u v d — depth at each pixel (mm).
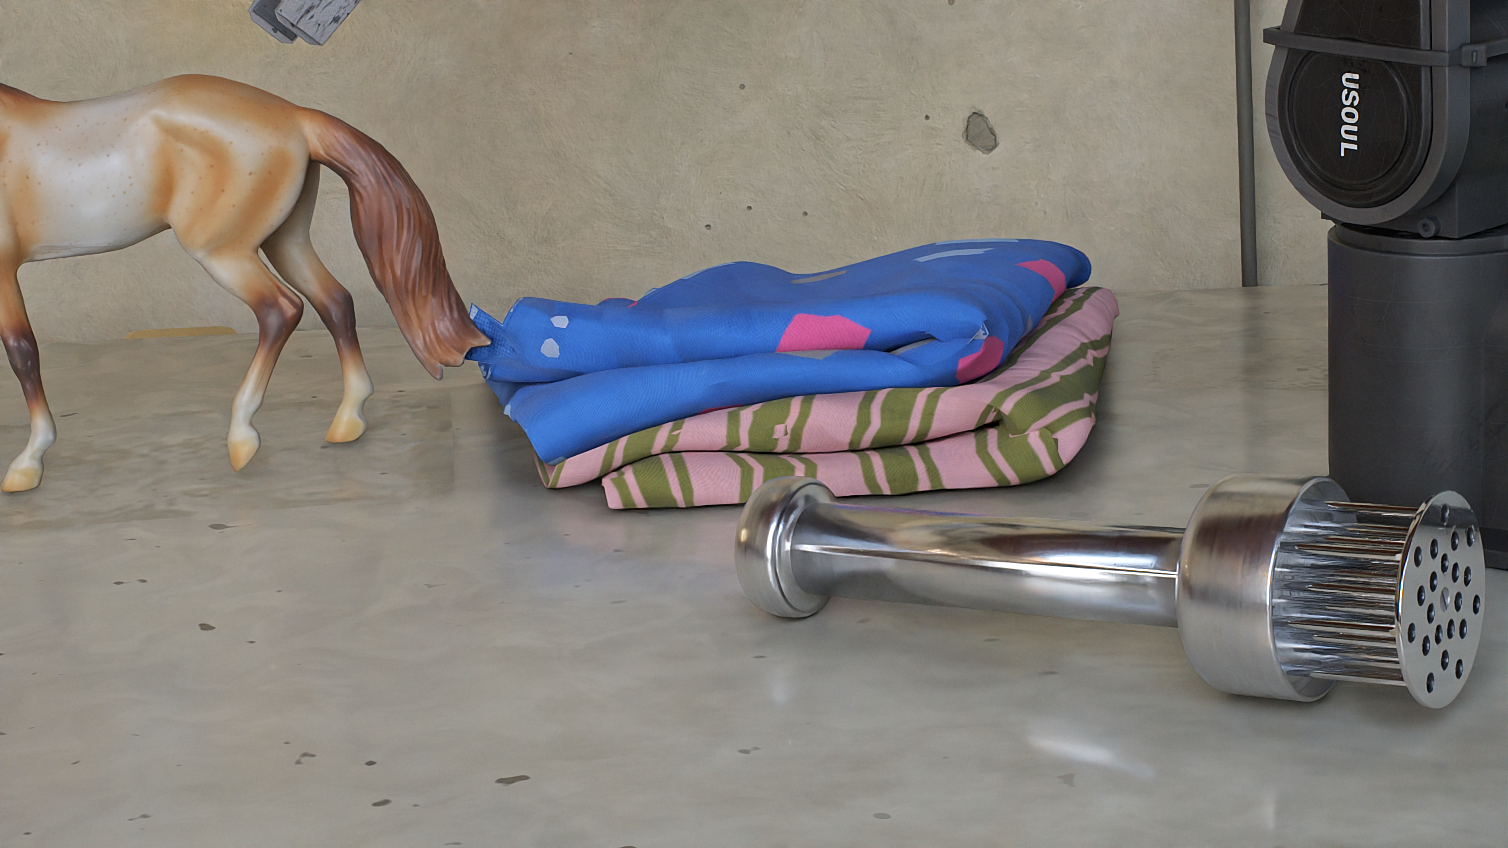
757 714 780
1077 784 726
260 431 1065
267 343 1005
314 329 1335
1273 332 1120
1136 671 794
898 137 1305
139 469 1027
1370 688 774
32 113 982
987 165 1307
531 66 1302
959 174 1308
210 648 850
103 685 827
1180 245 1313
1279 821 699
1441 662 746
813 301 985
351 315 1034
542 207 1318
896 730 765
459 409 1079
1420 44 822
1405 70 827
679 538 921
